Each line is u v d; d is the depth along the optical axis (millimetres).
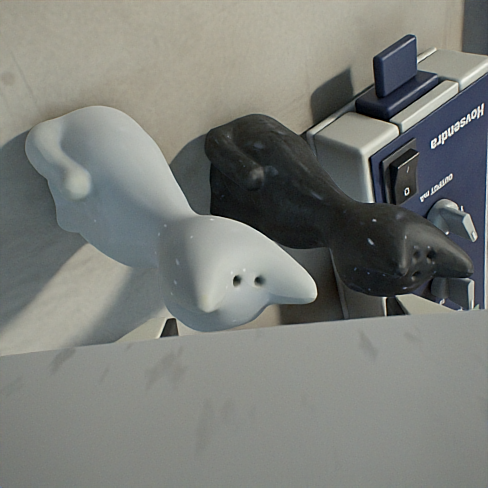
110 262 245
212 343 55
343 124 274
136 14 210
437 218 298
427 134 275
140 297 263
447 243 191
